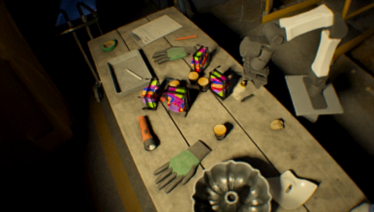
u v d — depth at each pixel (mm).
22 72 1248
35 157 1671
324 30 776
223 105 1082
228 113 1040
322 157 842
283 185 799
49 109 1530
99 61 1399
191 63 1193
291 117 981
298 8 2804
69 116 2071
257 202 768
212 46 1346
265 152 898
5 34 1086
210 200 800
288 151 884
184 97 994
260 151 922
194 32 1456
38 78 1585
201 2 2975
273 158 877
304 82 1061
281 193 781
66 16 1527
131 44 1463
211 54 1302
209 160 912
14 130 1464
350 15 1746
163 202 827
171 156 943
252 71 859
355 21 2575
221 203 750
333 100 984
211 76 1052
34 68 1547
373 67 2885
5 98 1287
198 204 776
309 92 1010
